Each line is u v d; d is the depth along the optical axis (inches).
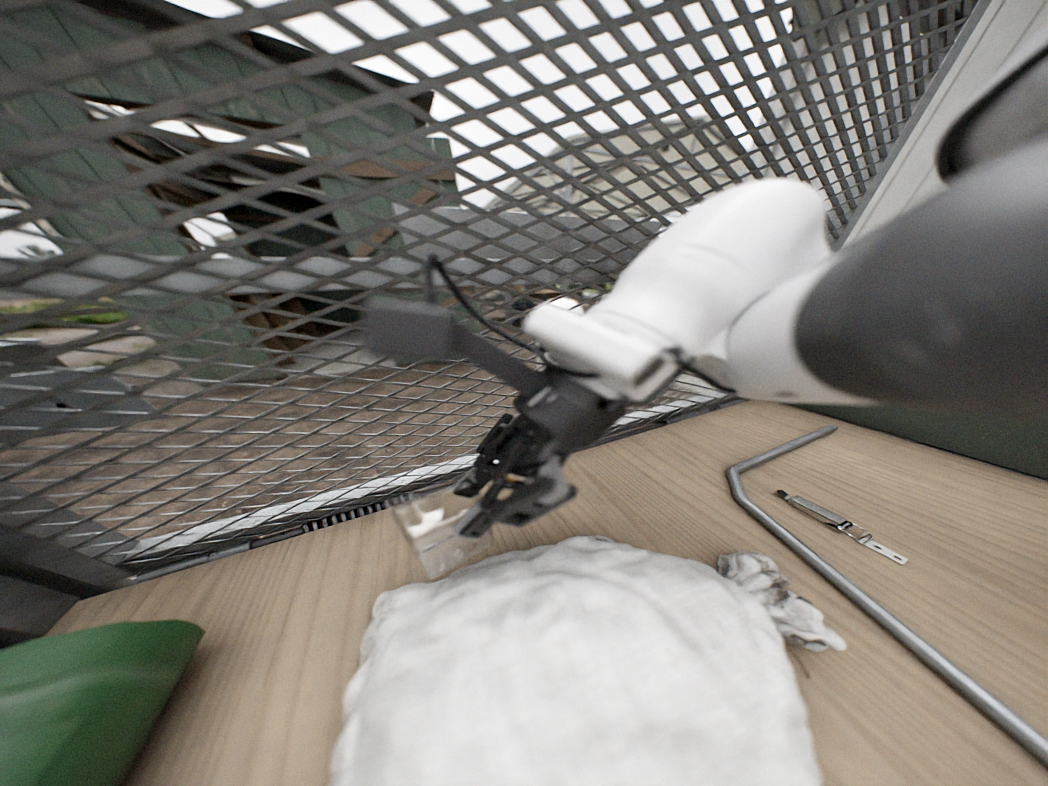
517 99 7.94
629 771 4.92
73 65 5.17
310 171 7.12
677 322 5.88
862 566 11.29
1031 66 5.18
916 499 14.53
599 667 6.03
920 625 9.35
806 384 4.90
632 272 6.53
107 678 6.55
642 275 6.24
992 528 12.79
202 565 12.06
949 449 18.13
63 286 6.66
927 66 13.64
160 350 7.94
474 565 10.57
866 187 16.43
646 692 5.77
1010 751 6.86
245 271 7.78
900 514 13.66
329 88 60.69
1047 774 6.54
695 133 10.56
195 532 12.40
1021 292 2.44
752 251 5.51
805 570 11.19
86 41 47.60
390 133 7.32
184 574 11.70
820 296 3.82
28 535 9.16
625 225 12.83
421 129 7.47
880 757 6.83
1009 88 5.39
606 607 7.26
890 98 13.28
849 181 16.92
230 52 53.57
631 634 6.55
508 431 8.24
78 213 6.10
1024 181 2.52
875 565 11.31
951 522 13.15
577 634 6.64
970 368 2.84
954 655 8.60
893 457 17.87
